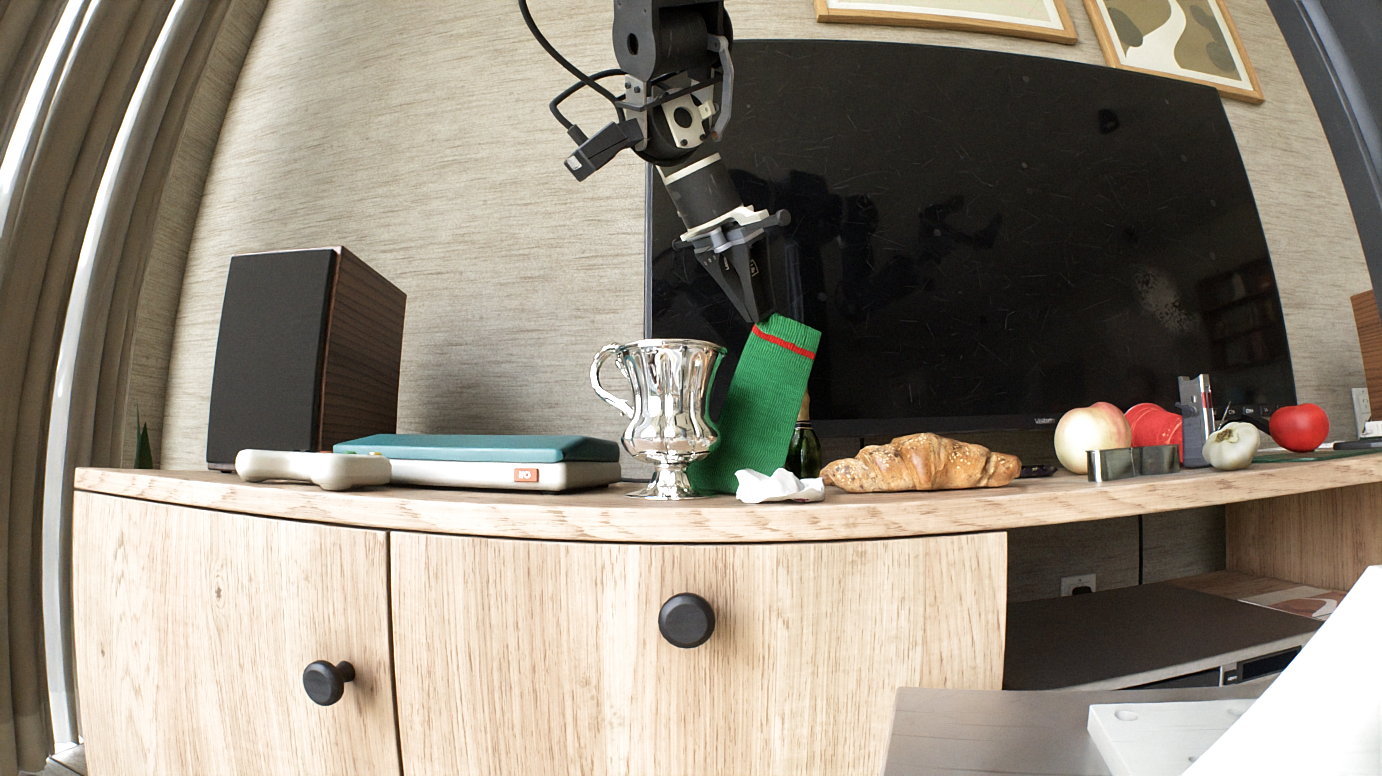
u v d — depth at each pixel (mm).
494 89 1028
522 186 981
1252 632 316
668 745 303
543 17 1051
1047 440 822
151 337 961
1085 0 932
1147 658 323
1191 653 311
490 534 335
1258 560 586
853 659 302
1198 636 338
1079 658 353
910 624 302
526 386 918
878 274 608
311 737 321
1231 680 288
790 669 305
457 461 457
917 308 598
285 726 324
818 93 652
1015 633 438
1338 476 277
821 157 637
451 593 330
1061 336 576
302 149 1061
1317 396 764
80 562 364
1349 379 758
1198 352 552
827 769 291
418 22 1089
